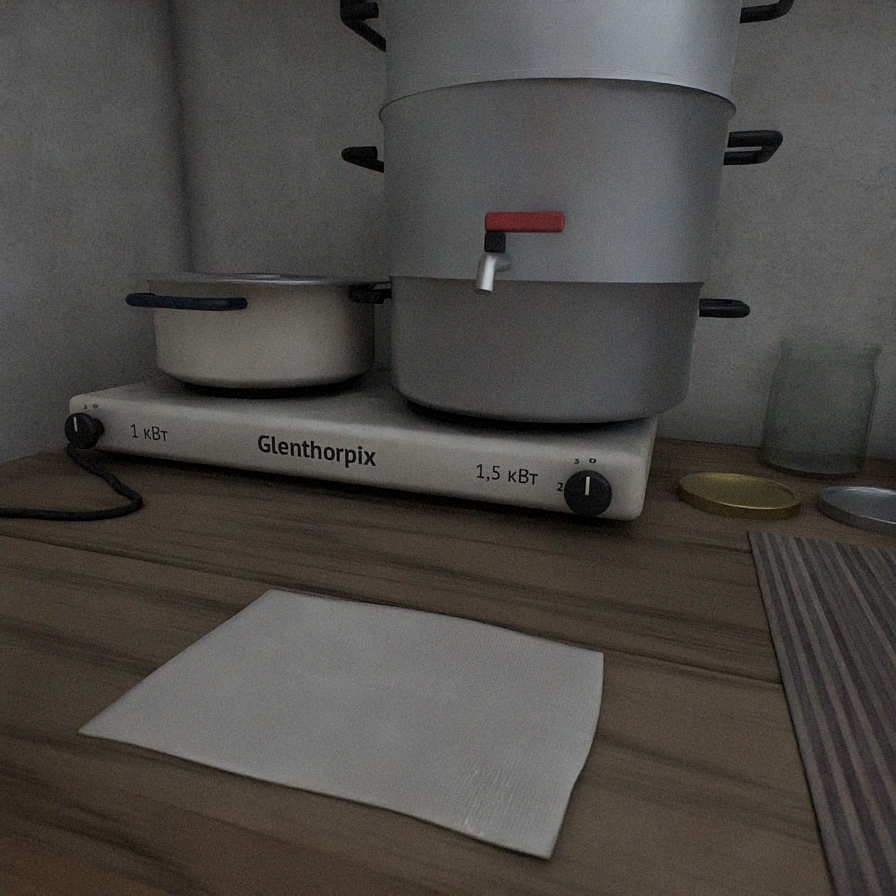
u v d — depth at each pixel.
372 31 0.580
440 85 0.446
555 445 0.479
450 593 0.392
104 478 0.581
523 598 0.388
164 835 0.248
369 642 0.338
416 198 0.484
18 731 0.275
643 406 0.497
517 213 0.420
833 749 0.273
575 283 0.454
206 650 0.328
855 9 0.632
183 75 0.860
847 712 0.296
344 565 0.425
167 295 0.588
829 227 0.676
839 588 0.409
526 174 0.438
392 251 0.526
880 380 0.693
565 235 0.444
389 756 0.261
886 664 0.333
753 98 0.671
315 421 0.536
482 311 0.474
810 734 0.281
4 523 0.481
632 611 0.377
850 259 0.677
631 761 0.264
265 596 0.381
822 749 0.273
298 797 0.243
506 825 0.230
